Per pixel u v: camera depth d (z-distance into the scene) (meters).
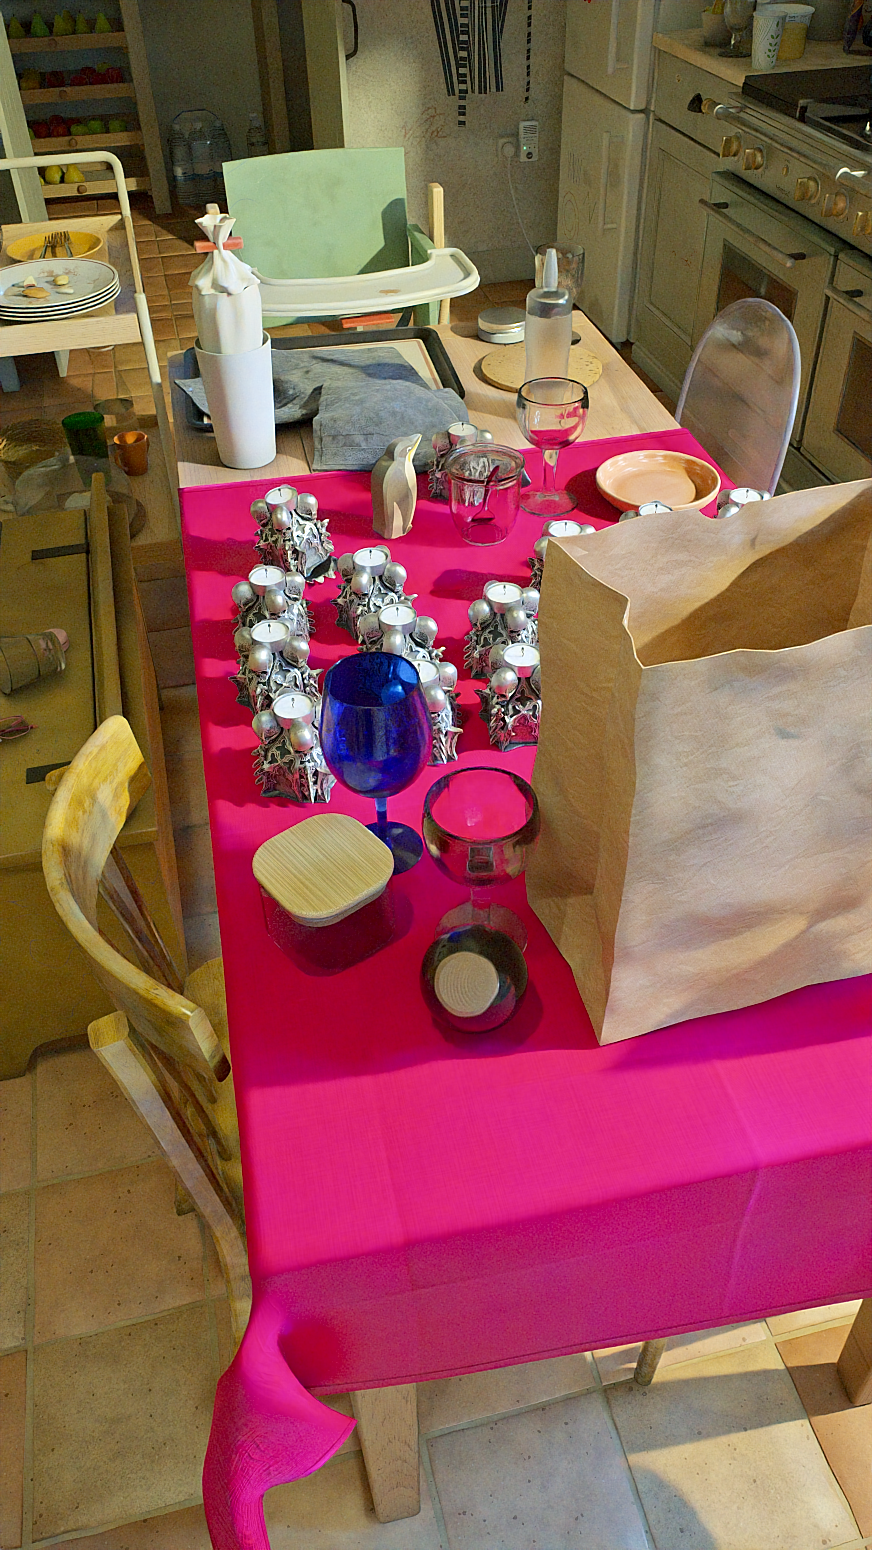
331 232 2.373
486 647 1.218
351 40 3.749
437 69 3.861
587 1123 0.835
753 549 0.828
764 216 2.645
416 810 1.088
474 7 3.689
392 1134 0.832
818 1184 0.848
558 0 3.820
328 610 1.345
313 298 2.035
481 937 0.860
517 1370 1.430
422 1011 0.914
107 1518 1.321
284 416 1.676
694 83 3.056
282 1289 0.779
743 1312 0.955
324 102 3.634
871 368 2.522
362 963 0.951
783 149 2.458
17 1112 1.719
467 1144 0.825
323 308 1.985
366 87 3.844
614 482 1.545
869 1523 1.300
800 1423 1.378
